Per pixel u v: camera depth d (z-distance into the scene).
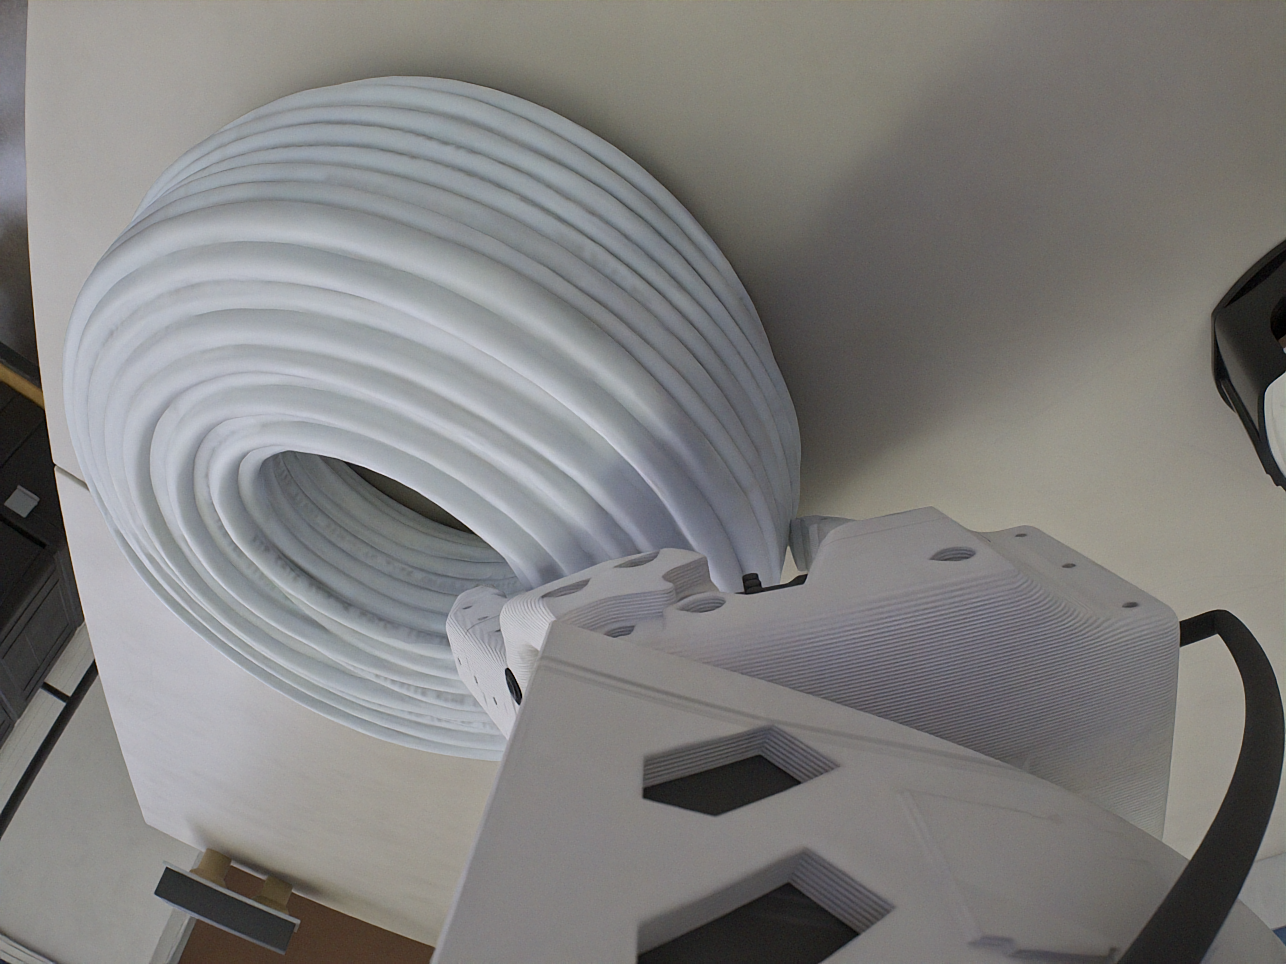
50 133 0.149
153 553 0.161
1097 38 0.102
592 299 0.108
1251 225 0.115
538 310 0.098
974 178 0.124
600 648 0.056
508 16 0.120
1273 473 0.123
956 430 0.164
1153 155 0.112
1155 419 0.150
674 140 0.131
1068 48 0.104
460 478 0.118
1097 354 0.142
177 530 0.155
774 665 0.063
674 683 0.054
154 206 0.113
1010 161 0.120
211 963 1.143
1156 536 0.173
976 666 0.063
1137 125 0.110
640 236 0.120
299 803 0.534
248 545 0.158
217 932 1.183
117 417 0.127
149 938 1.855
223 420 0.122
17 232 1.166
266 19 0.125
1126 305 0.133
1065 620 0.063
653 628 0.074
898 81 0.115
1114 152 0.114
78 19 0.128
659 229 0.125
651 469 0.110
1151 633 0.063
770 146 0.128
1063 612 0.063
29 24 0.129
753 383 0.131
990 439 0.163
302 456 0.180
